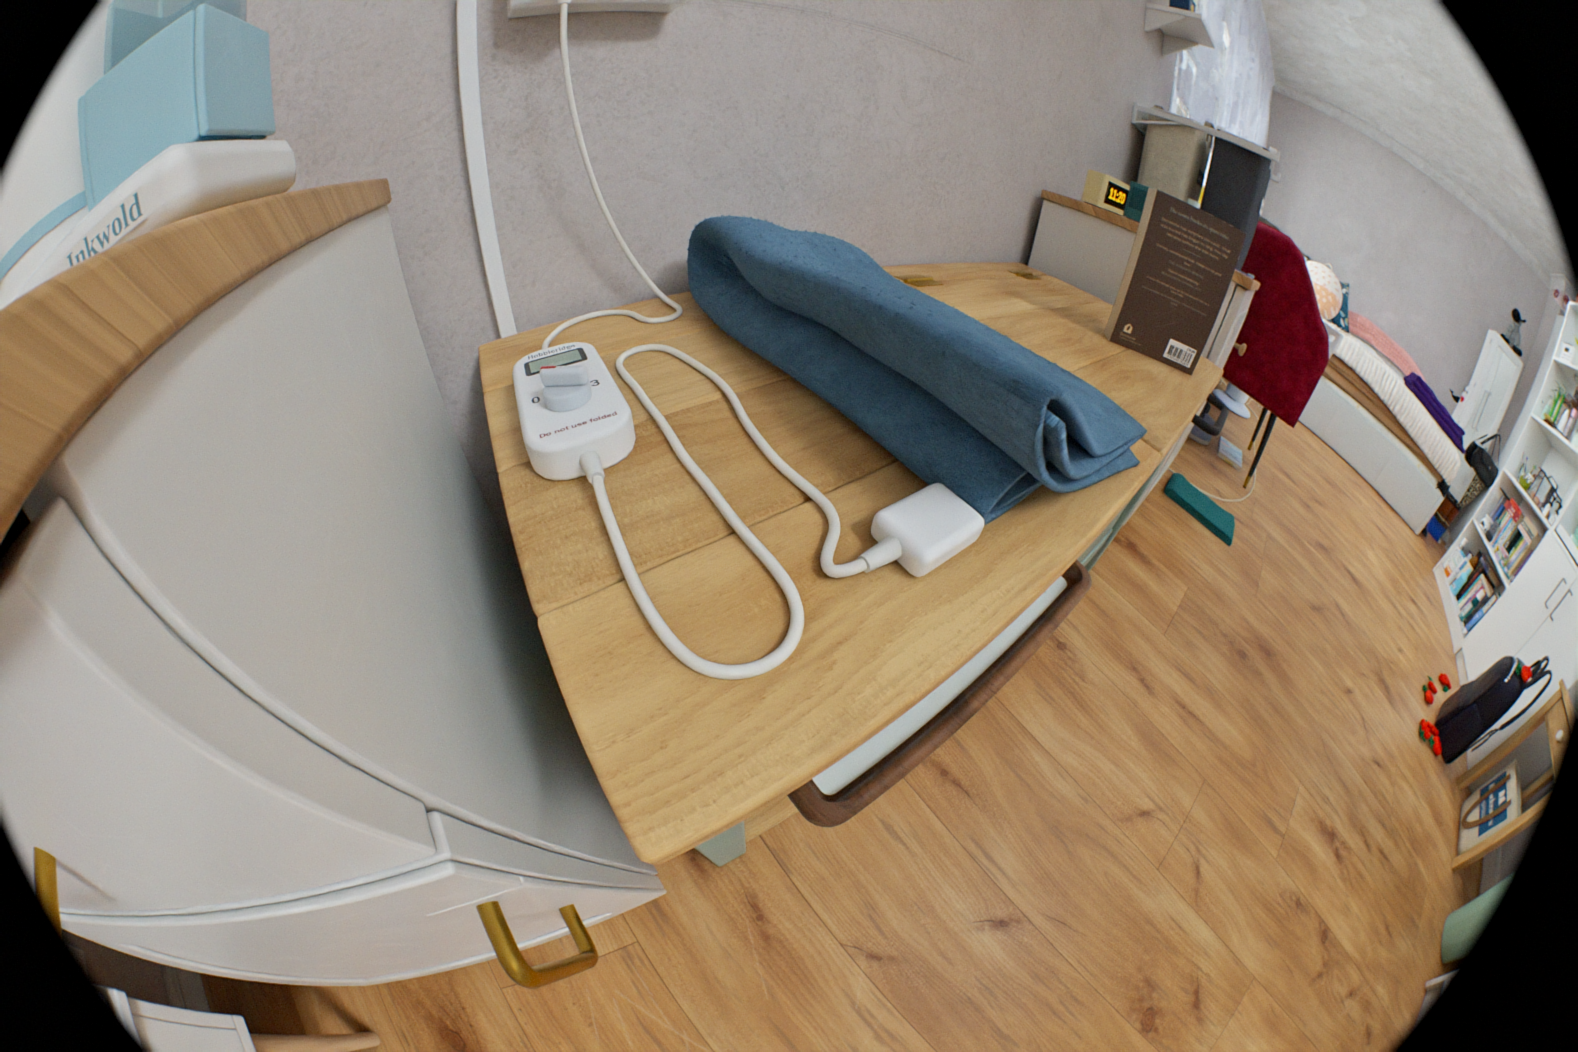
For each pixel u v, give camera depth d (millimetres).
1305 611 672
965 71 435
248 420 65
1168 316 398
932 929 377
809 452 253
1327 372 1353
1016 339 410
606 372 267
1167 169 670
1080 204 594
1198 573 785
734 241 322
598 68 273
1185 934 282
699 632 170
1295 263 632
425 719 116
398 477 182
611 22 247
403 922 104
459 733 138
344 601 95
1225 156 525
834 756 139
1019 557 202
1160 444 290
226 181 51
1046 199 644
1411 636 508
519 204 319
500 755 169
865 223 533
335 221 123
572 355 282
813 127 412
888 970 343
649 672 156
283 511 75
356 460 134
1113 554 828
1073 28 436
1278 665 581
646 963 343
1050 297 561
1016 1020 265
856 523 215
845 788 229
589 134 312
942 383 199
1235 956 214
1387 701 407
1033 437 163
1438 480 722
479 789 128
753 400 290
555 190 330
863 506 223
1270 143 1384
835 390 269
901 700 152
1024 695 612
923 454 225
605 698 147
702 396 292
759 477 236
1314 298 624
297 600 71
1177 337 406
